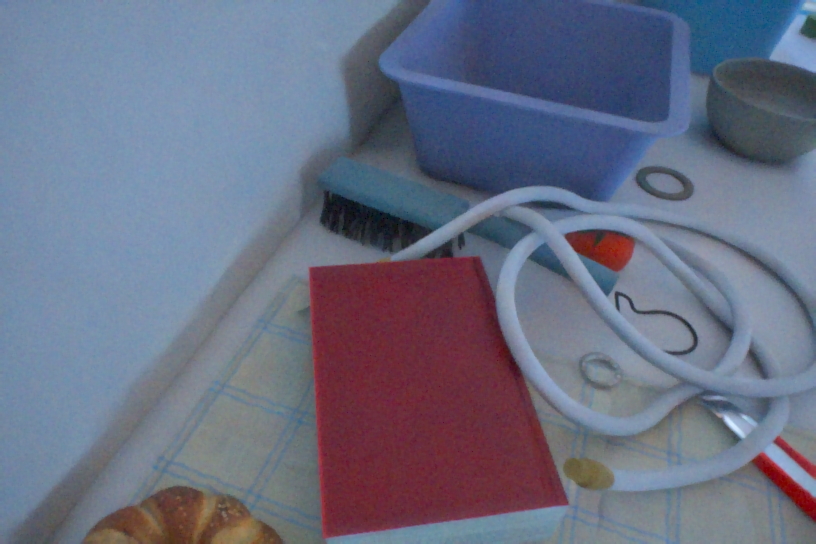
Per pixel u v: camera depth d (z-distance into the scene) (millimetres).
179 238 371
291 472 365
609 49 677
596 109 713
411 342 386
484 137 533
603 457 384
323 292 414
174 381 408
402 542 313
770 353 443
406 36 559
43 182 261
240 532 310
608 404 415
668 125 465
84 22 258
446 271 437
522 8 685
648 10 652
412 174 607
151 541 303
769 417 393
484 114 512
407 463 324
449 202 487
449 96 510
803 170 660
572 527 350
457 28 677
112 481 354
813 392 436
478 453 331
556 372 433
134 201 321
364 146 640
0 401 272
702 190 619
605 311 410
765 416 416
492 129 522
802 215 597
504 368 376
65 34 251
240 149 411
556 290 497
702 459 389
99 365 331
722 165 657
